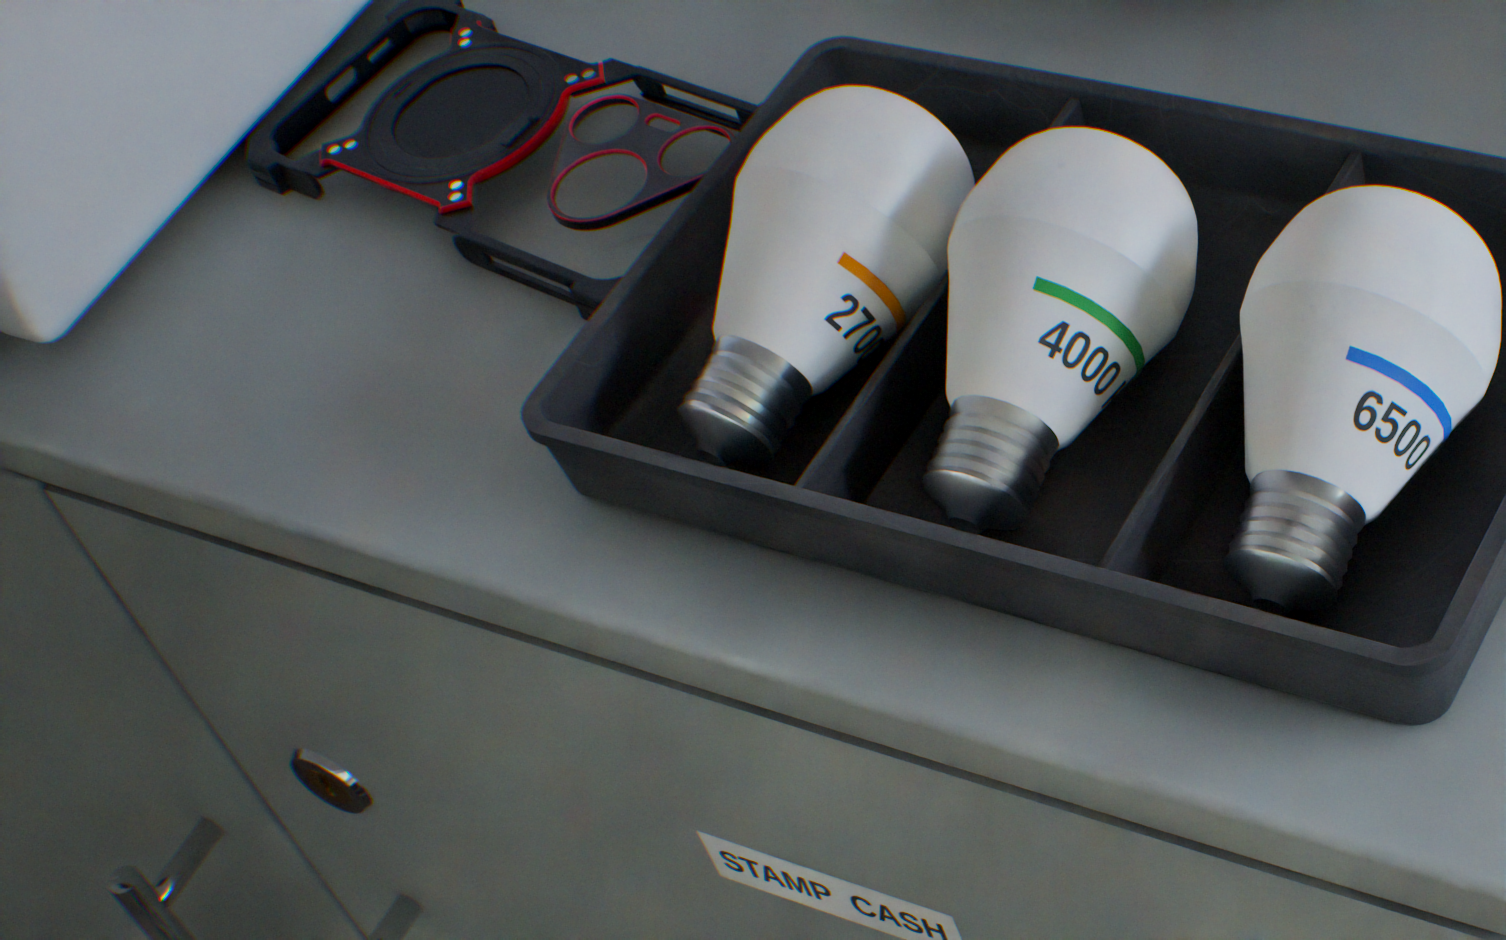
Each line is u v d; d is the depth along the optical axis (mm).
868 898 675
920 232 624
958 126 697
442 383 679
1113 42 726
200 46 719
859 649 601
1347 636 545
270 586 689
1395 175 642
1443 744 562
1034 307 593
